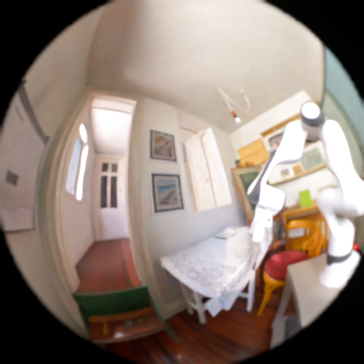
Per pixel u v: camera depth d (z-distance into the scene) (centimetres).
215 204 187.8
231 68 84.4
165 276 61.7
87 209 151.7
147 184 87.4
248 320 25.0
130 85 92.5
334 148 12.1
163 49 58.4
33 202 16.9
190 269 46.5
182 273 43.2
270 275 40.8
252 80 97.4
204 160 214.1
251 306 37.3
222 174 170.0
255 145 161.1
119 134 181.2
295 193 122.8
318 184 87.4
